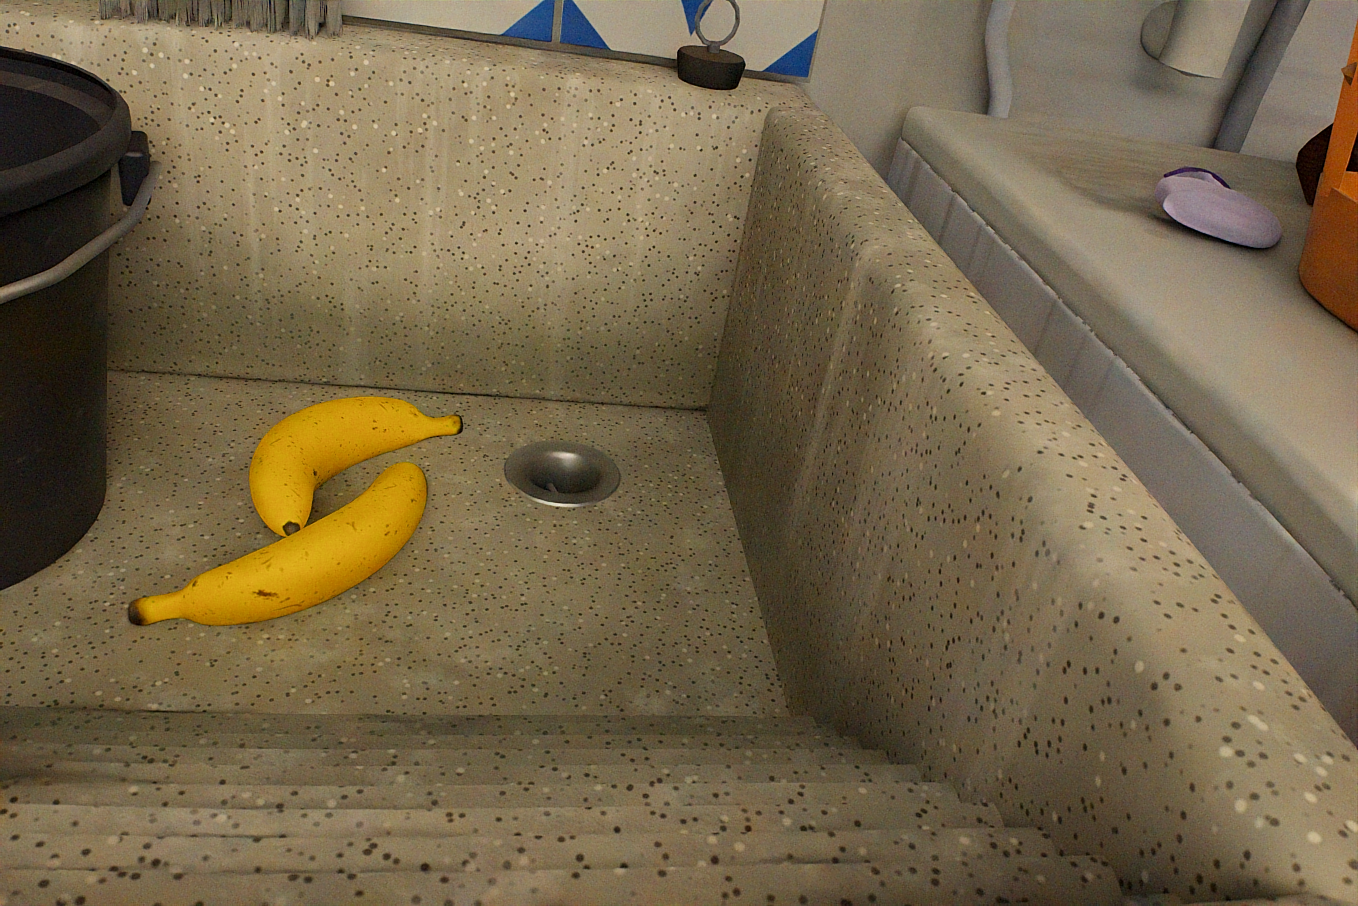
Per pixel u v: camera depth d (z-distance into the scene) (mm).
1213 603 247
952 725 320
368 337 634
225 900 197
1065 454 297
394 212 593
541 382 667
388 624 490
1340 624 297
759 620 534
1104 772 243
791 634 486
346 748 355
